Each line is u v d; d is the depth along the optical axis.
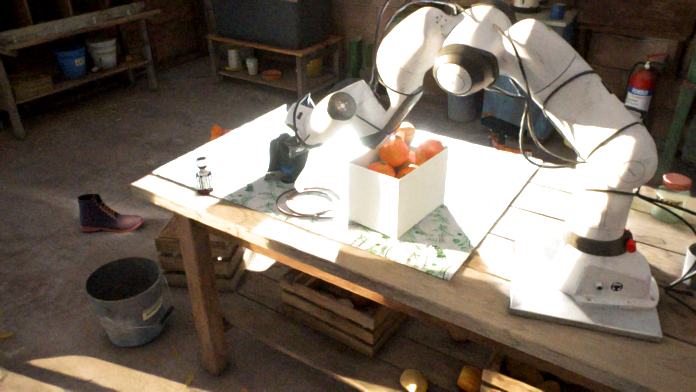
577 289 1.195
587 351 1.100
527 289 1.234
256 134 1.993
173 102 4.457
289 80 4.569
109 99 4.524
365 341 1.887
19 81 3.902
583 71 1.009
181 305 2.398
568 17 3.389
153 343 2.208
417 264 1.339
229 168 1.771
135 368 2.099
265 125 2.061
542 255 1.341
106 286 2.241
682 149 3.127
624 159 0.982
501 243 1.414
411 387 1.686
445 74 1.041
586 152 1.043
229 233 1.527
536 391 1.507
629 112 1.019
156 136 3.898
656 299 1.192
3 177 3.399
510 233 1.452
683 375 1.047
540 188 1.652
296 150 1.519
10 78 3.932
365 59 4.373
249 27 4.392
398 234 1.423
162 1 5.034
